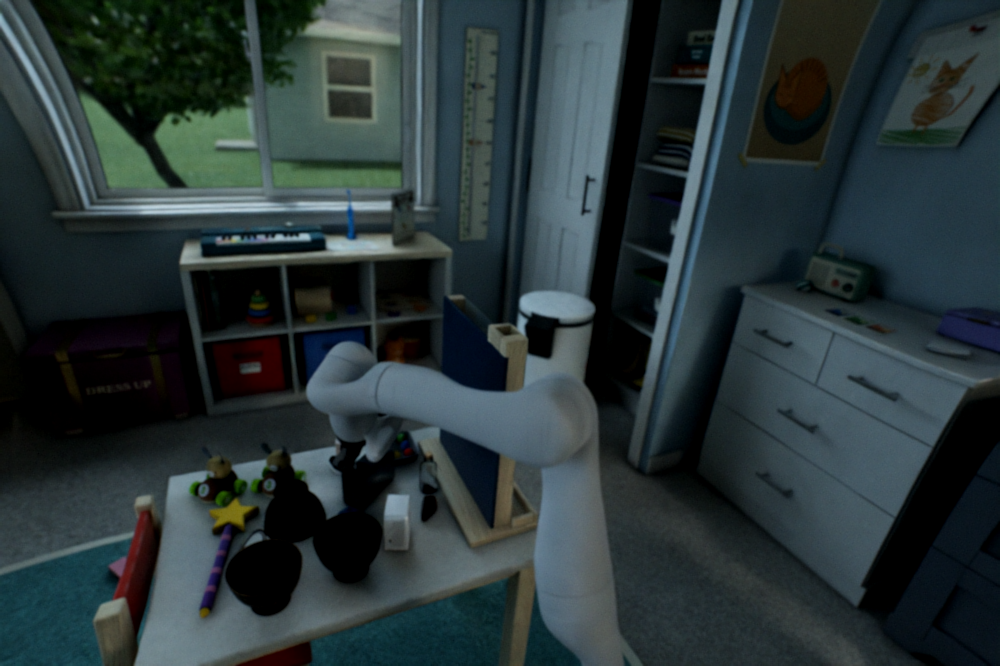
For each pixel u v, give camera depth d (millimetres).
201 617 849
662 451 2082
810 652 1428
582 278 2352
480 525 1077
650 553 1719
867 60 1684
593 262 2294
